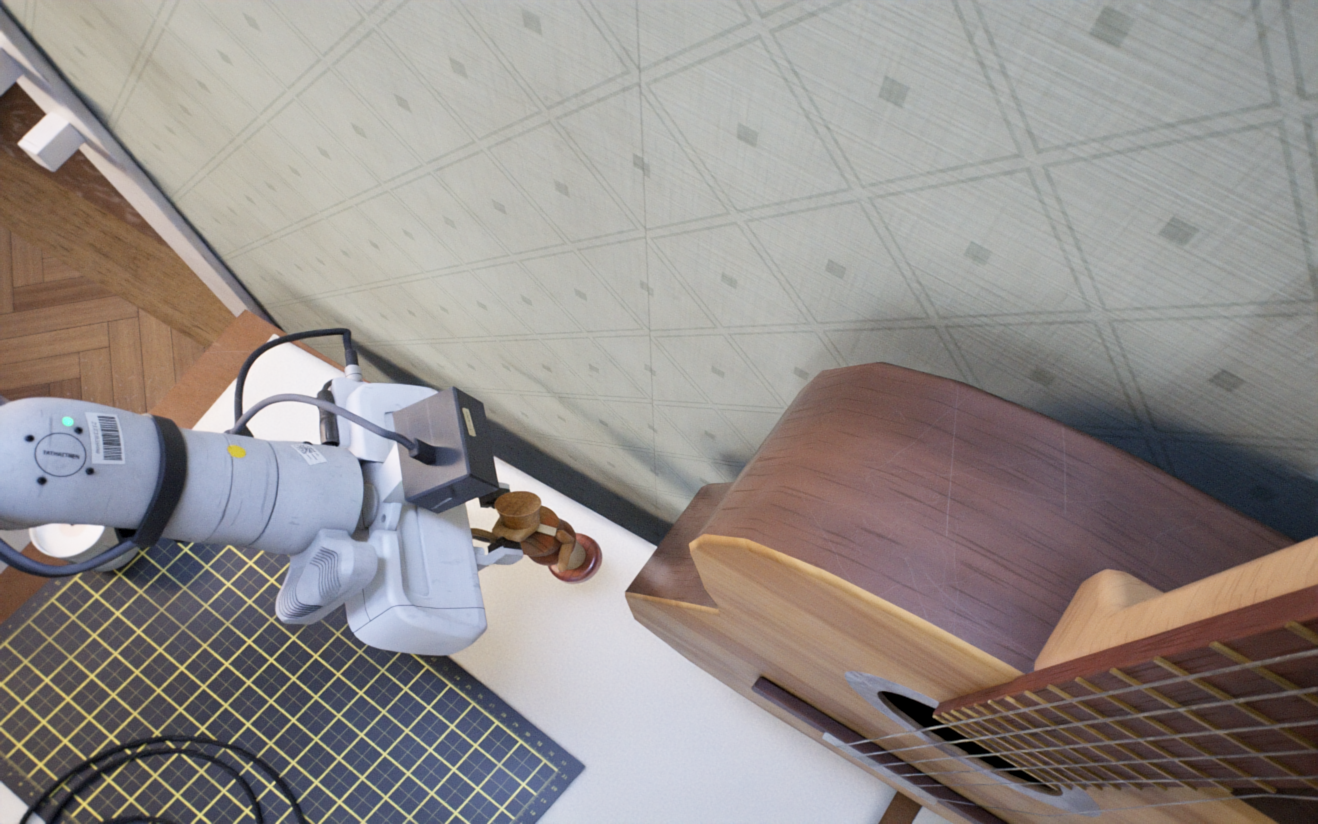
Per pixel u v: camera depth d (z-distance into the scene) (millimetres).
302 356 1036
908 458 378
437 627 692
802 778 918
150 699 933
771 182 409
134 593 962
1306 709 216
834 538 371
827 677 529
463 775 915
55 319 1917
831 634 435
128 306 1926
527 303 698
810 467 393
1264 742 247
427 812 905
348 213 740
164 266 1951
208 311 1924
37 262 1952
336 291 965
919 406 388
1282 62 246
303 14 505
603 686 941
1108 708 291
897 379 399
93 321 1916
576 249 573
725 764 921
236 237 995
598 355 712
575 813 908
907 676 426
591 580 970
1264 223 291
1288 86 250
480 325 804
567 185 510
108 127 896
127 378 1883
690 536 653
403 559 707
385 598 680
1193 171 289
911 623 354
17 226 1975
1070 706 310
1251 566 225
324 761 918
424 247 713
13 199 1993
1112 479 363
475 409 691
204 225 1025
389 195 661
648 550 979
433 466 664
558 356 764
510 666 946
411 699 934
